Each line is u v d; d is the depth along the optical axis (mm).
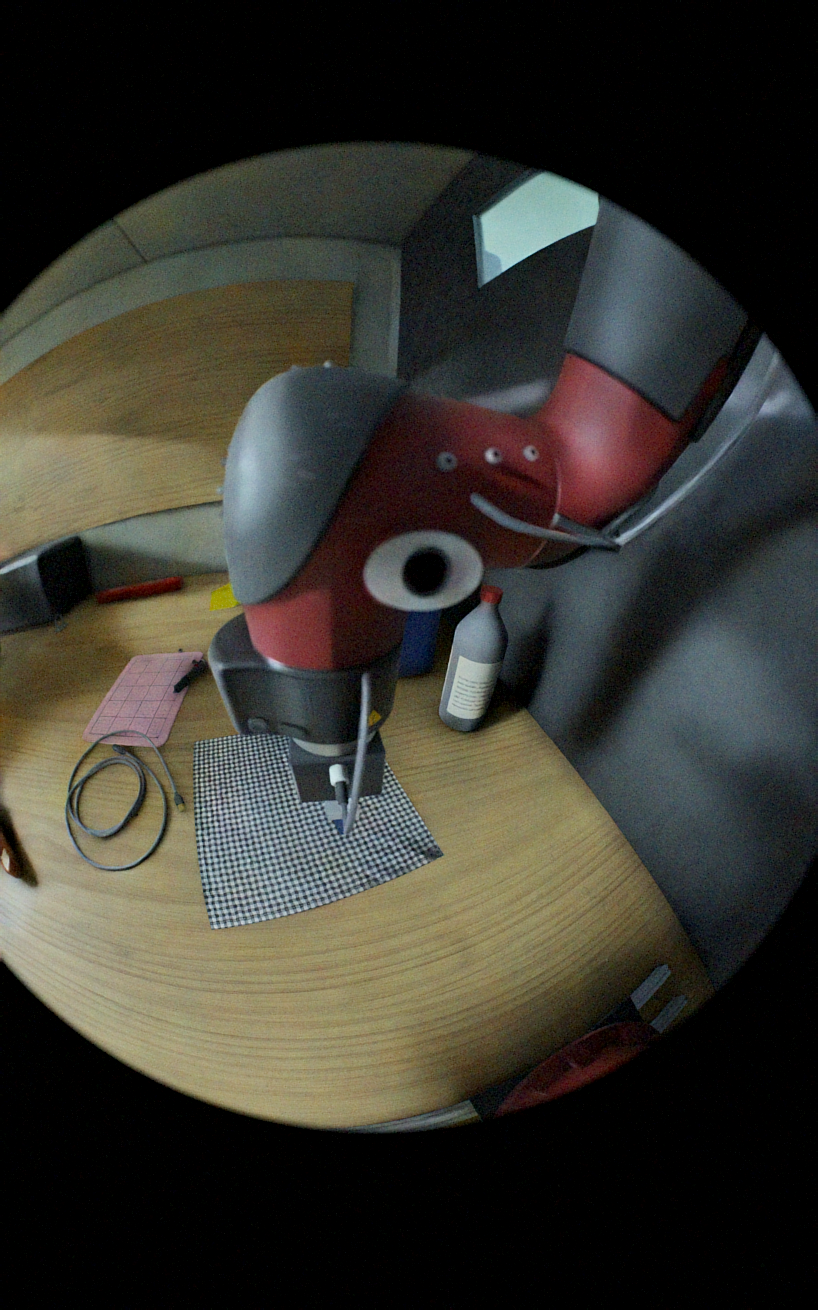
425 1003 135
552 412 105
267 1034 86
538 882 248
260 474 83
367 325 786
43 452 581
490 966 165
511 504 103
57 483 696
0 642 572
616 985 86
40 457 583
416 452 87
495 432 94
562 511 108
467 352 492
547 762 416
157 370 649
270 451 79
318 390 74
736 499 120
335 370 78
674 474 190
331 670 129
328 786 185
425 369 706
